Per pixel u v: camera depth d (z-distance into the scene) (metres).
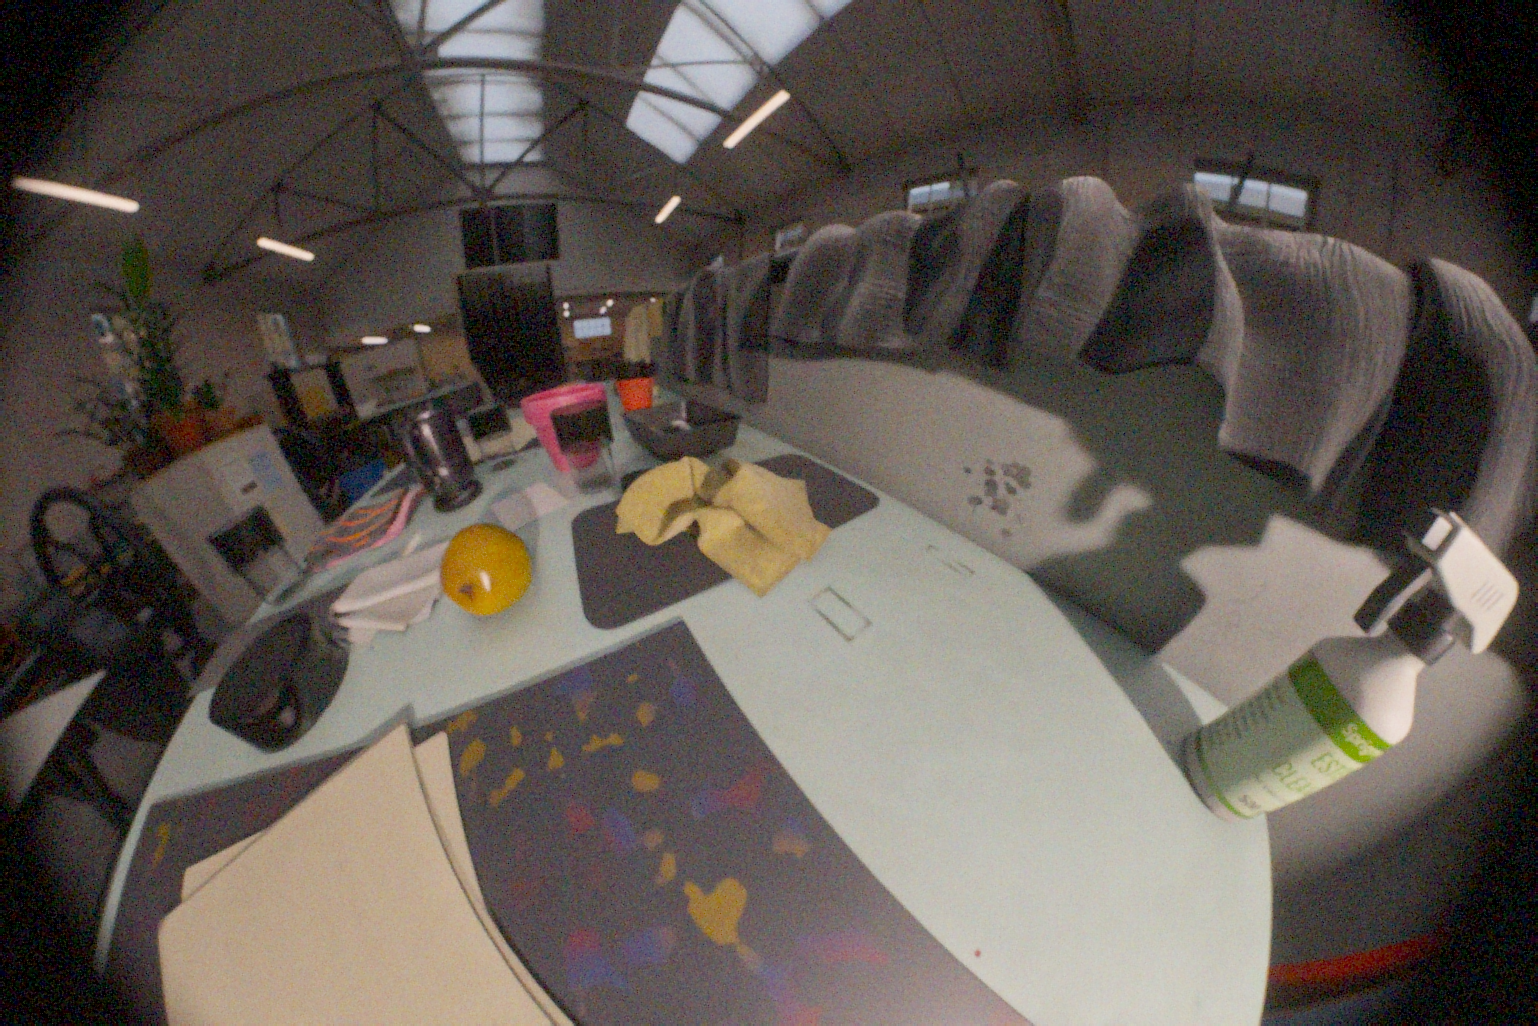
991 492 0.264
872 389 0.357
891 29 1.117
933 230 0.214
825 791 0.111
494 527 0.183
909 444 0.337
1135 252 0.086
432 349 6.705
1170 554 0.124
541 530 0.290
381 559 0.210
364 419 1.604
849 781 0.115
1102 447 0.163
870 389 0.360
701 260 8.648
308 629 0.081
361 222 1.715
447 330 6.791
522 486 0.380
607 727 0.130
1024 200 0.136
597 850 0.076
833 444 0.448
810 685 0.166
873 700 0.155
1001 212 0.147
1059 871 0.052
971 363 0.243
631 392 0.701
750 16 1.299
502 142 3.408
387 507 0.268
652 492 0.279
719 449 0.500
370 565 0.198
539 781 0.097
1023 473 0.230
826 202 4.259
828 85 2.142
